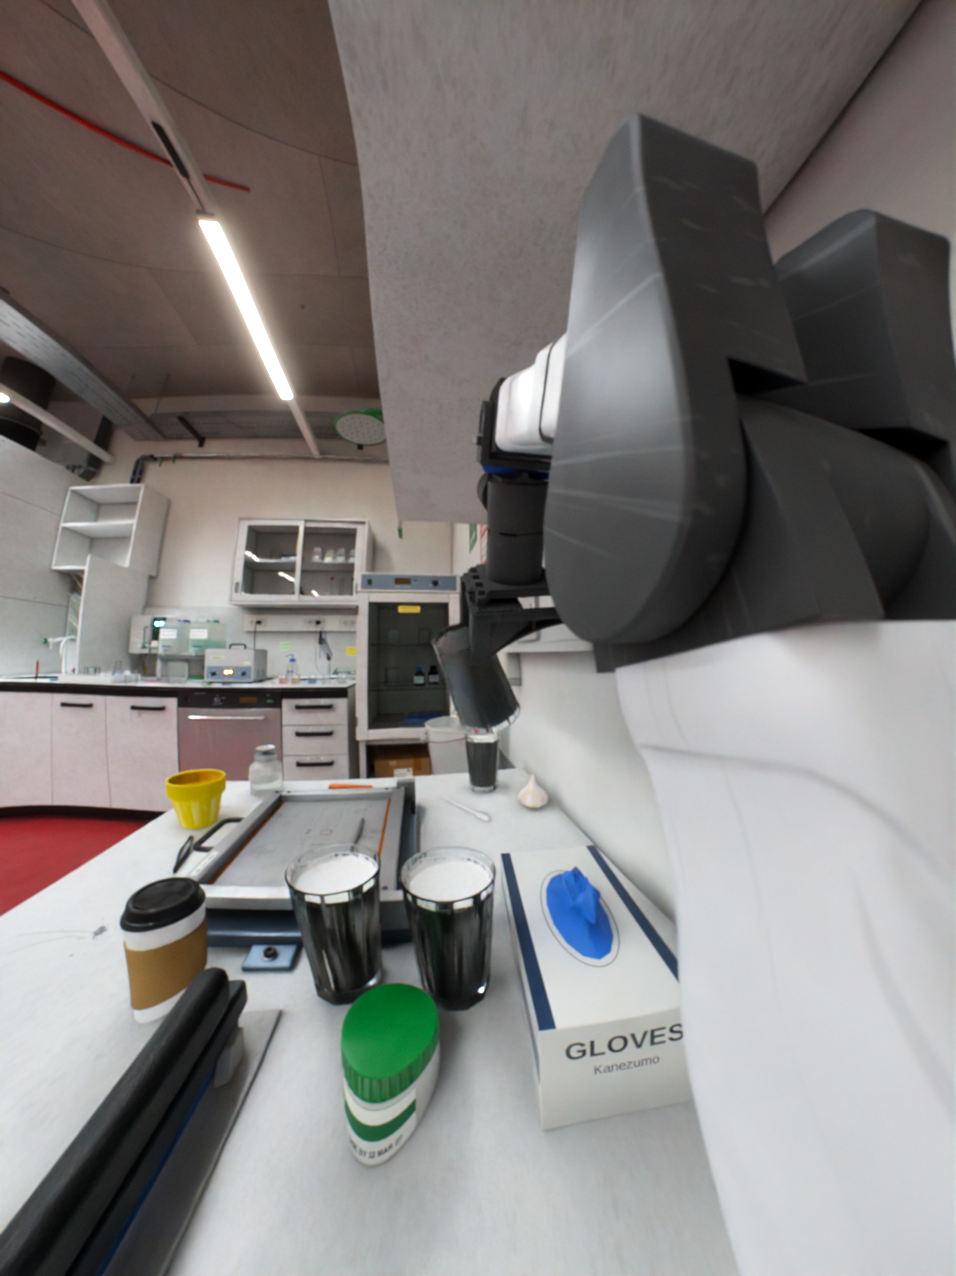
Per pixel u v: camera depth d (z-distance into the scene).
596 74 0.153
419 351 0.371
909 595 0.059
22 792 1.376
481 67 0.151
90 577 1.780
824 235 0.064
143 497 2.214
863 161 0.161
